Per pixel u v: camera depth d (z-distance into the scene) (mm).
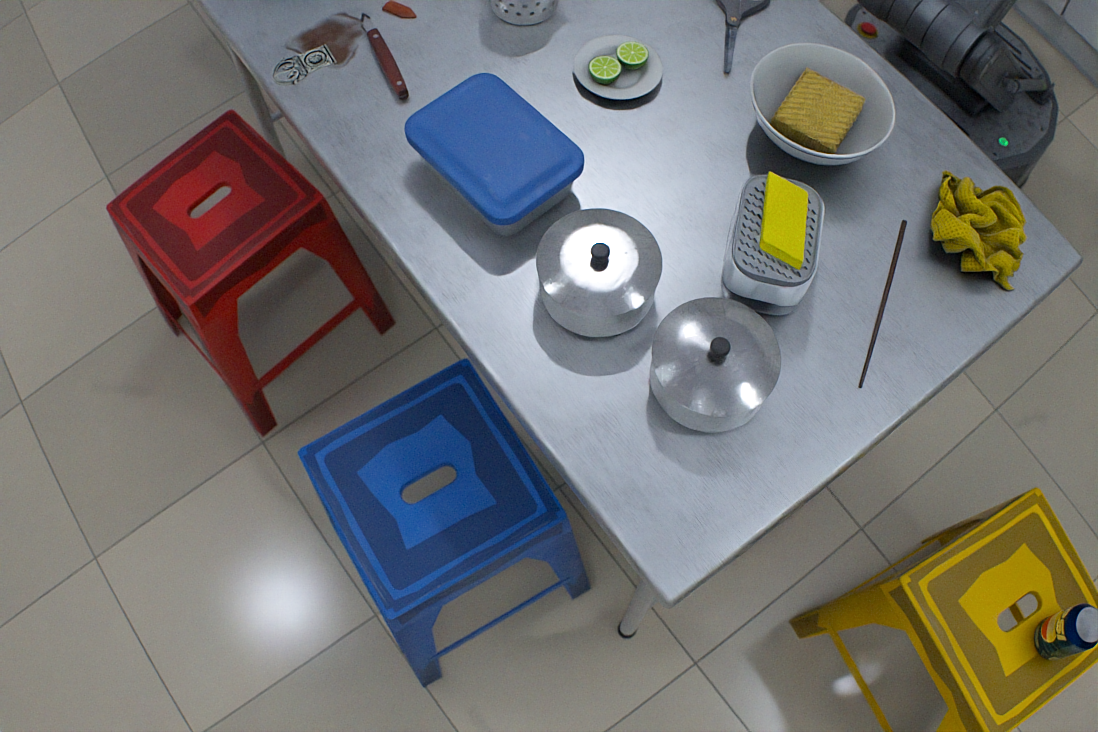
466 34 1226
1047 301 1895
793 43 1225
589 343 1056
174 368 1833
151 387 1818
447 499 1272
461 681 1616
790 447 1011
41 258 1934
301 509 1728
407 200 1126
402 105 1180
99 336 1861
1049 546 1242
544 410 1027
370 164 1146
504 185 1061
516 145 1082
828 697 1601
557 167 1070
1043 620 1183
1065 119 2091
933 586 1224
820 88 1121
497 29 1229
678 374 969
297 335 1858
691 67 1205
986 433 1783
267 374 1654
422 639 1366
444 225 1112
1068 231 1964
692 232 1109
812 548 1702
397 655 1632
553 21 1235
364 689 1609
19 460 1760
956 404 1805
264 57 1217
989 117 1770
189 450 1770
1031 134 1758
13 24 2231
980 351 1056
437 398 1325
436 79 1196
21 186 2011
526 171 1068
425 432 1306
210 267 1404
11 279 1916
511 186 1061
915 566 1253
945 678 1207
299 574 1684
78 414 1797
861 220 1118
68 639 1630
